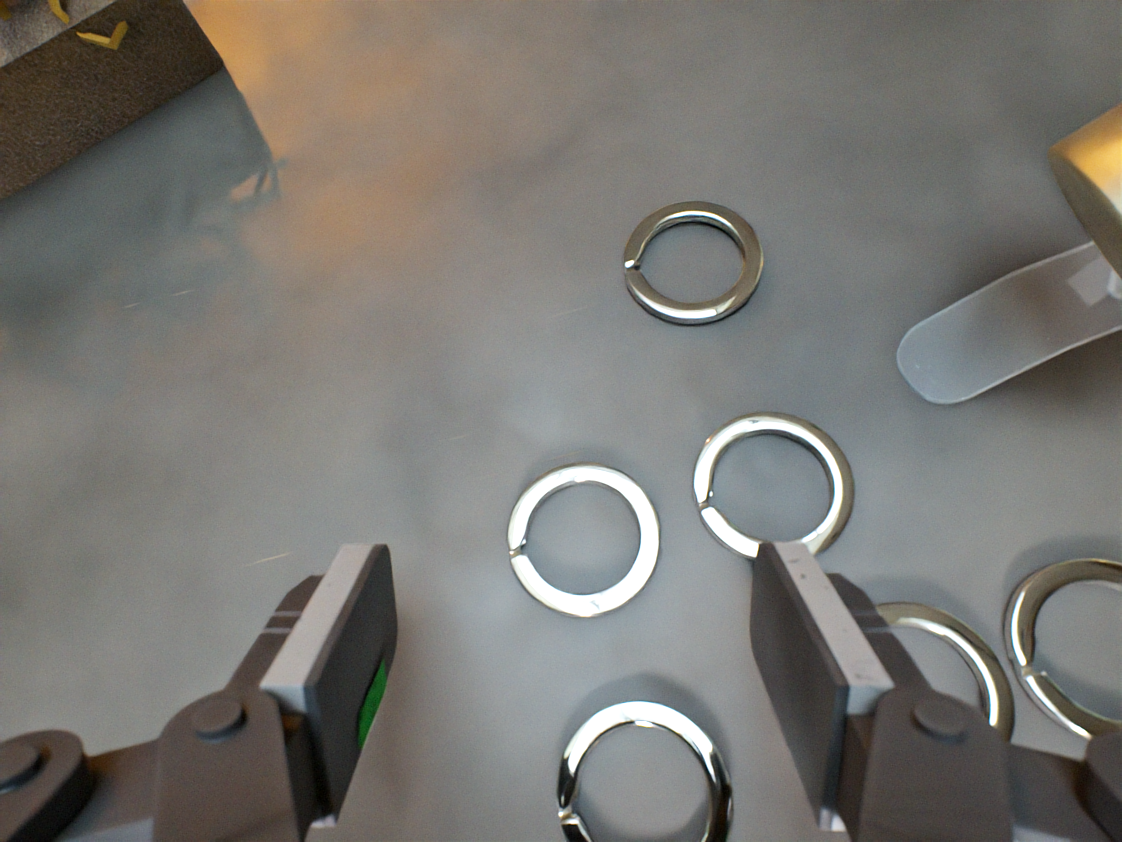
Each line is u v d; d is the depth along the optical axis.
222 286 0.176
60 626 0.151
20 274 0.185
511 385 0.157
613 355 0.156
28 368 0.175
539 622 0.139
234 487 0.157
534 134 0.180
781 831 0.122
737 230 0.160
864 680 0.086
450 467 0.152
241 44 0.204
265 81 0.198
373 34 0.199
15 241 0.189
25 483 0.164
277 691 0.088
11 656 0.150
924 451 0.141
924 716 0.077
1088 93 0.164
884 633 0.101
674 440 0.148
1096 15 0.171
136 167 0.193
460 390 0.158
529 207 0.173
